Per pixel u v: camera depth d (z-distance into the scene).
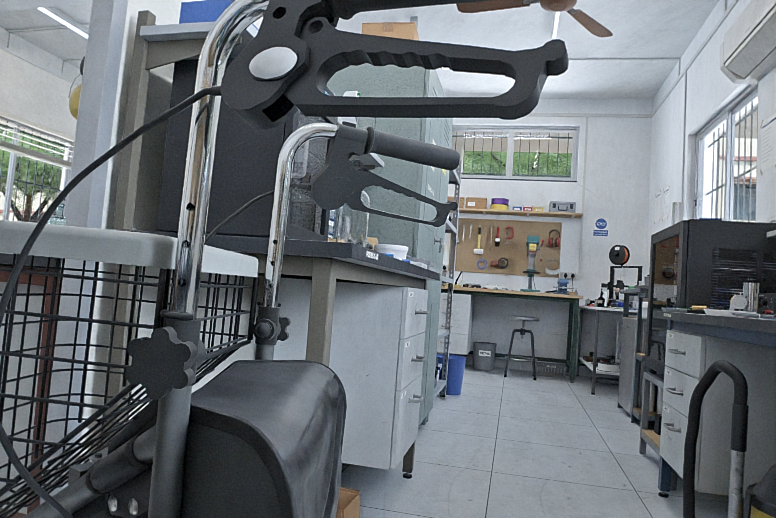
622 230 5.858
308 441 0.495
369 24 2.638
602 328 5.833
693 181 4.490
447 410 3.611
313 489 0.511
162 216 1.262
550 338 5.948
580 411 3.886
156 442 0.376
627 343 3.903
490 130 6.342
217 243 1.130
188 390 0.382
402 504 1.948
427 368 2.895
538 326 5.986
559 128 6.145
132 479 0.424
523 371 5.874
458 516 1.876
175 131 1.271
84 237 0.387
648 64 5.045
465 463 2.487
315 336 1.098
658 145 5.523
